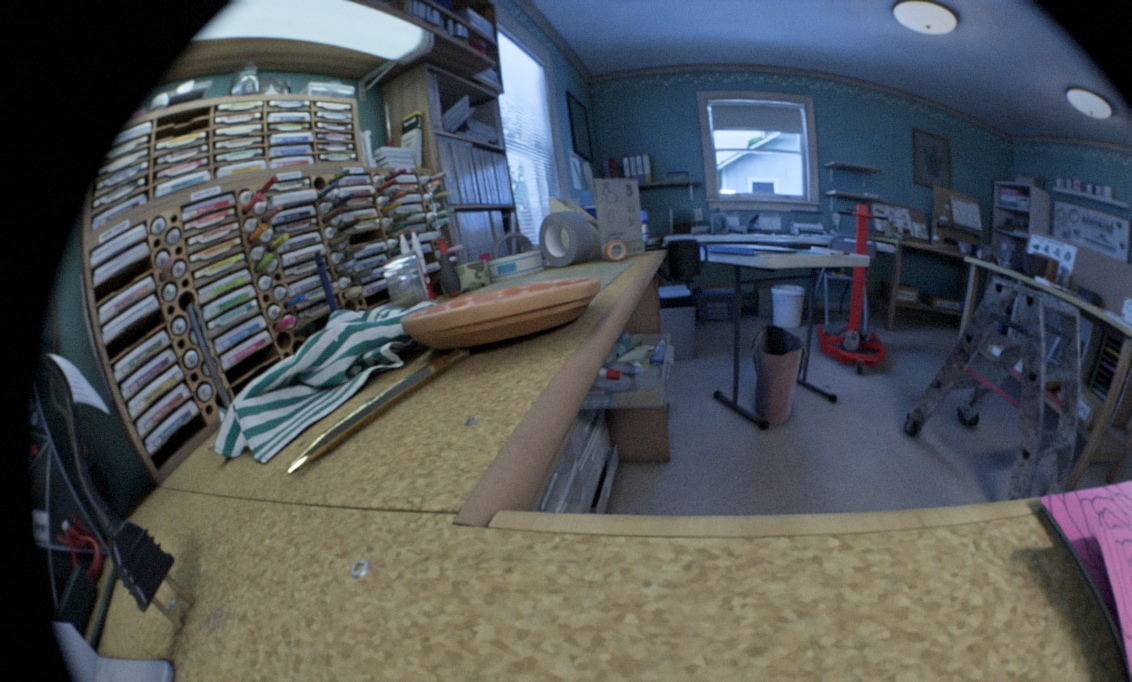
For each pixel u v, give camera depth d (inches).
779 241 49.01
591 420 42.05
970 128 56.36
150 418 5.67
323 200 13.71
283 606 2.57
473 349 9.31
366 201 17.45
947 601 2.08
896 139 72.62
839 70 58.76
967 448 45.85
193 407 8.27
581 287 8.48
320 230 14.40
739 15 39.55
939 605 2.08
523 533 3.39
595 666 2.24
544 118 54.71
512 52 37.27
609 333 9.35
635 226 28.90
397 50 11.31
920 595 2.21
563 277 20.72
